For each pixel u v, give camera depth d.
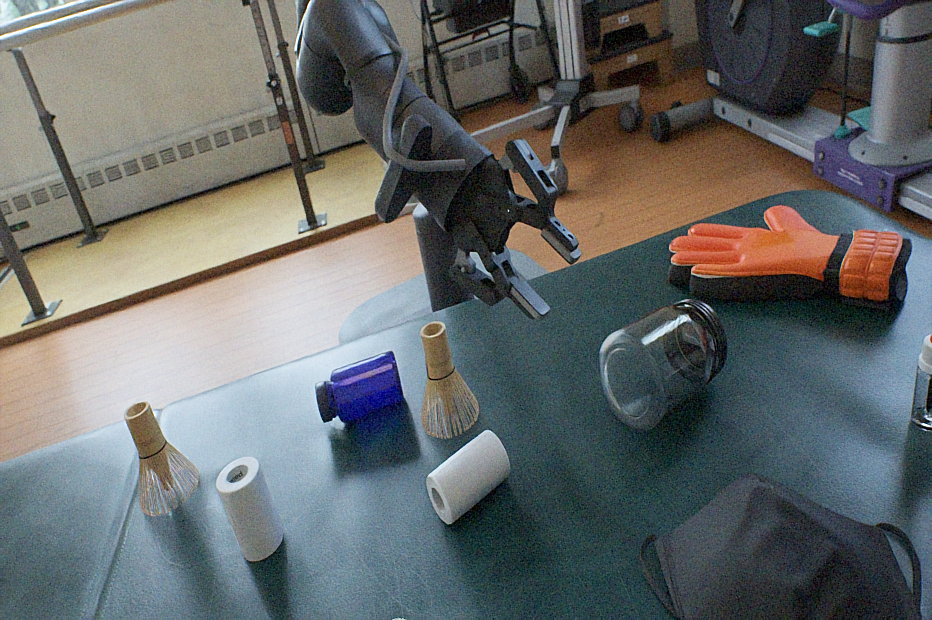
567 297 0.908
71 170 3.215
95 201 3.444
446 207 0.628
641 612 0.522
